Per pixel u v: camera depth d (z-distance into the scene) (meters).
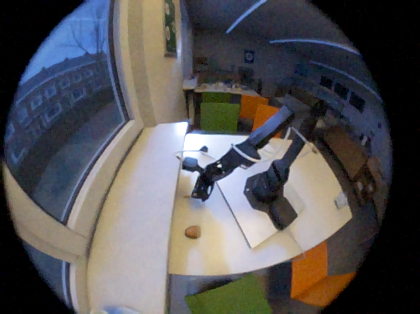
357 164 0.878
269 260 0.292
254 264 0.293
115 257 0.195
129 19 0.195
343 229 0.611
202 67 3.476
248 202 0.466
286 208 0.373
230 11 1.123
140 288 0.148
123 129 0.434
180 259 0.327
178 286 0.643
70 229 0.146
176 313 0.413
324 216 0.352
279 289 0.477
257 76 3.767
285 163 0.346
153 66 0.473
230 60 3.445
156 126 0.631
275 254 0.304
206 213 0.456
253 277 0.407
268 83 3.895
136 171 0.406
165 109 0.770
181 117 1.437
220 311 0.265
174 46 0.738
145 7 0.172
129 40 0.286
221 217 0.442
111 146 0.355
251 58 3.245
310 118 0.222
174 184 0.369
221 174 0.353
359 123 1.183
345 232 0.554
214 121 1.192
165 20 0.398
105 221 0.264
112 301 0.090
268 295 0.465
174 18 0.532
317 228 0.323
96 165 0.291
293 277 0.324
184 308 0.466
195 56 3.412
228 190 0.513
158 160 0.444
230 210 0.461
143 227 0.269
